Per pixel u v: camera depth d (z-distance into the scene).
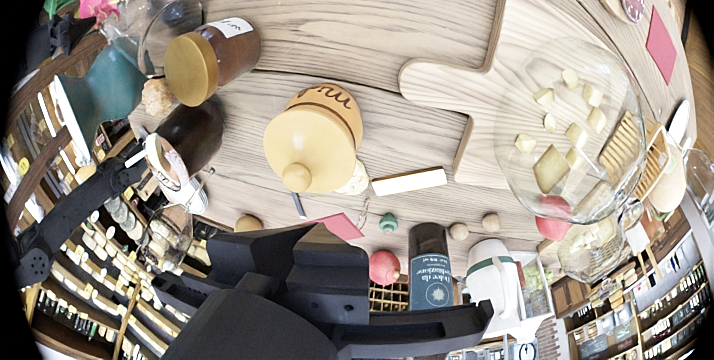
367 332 0.068
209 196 0.400
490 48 0.158
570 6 0.100
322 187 0.195
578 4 0.093
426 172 0.274
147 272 1.347
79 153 0.543
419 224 0.359
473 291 0.333
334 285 0.063
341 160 0.171
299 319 0.051
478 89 0.177
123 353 0.709
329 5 0.159
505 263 0.314
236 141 0.284
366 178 0.294
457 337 0.057
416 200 0.323
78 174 0.608
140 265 1.285
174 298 0.062
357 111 0.195
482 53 0.170
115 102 0.141
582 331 1.621
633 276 0.558
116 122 0.955
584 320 1.796
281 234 0.099
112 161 0.202
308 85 0.219
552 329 2.046
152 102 0.182
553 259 0.440
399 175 0.288
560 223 0.232
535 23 0.118
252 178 0.336
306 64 0.202
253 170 0.322
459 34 0.163
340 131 0.156
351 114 0.184
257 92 0.228
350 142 0.164
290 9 0.161
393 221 0.329
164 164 0.158
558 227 0.234
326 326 0.070
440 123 0.232
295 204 0.358
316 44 0.187
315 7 0.160
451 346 0.059
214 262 0.077
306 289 0.062
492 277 0.309
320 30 0.177
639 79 0.096
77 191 0.111
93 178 0.152
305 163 0.162
